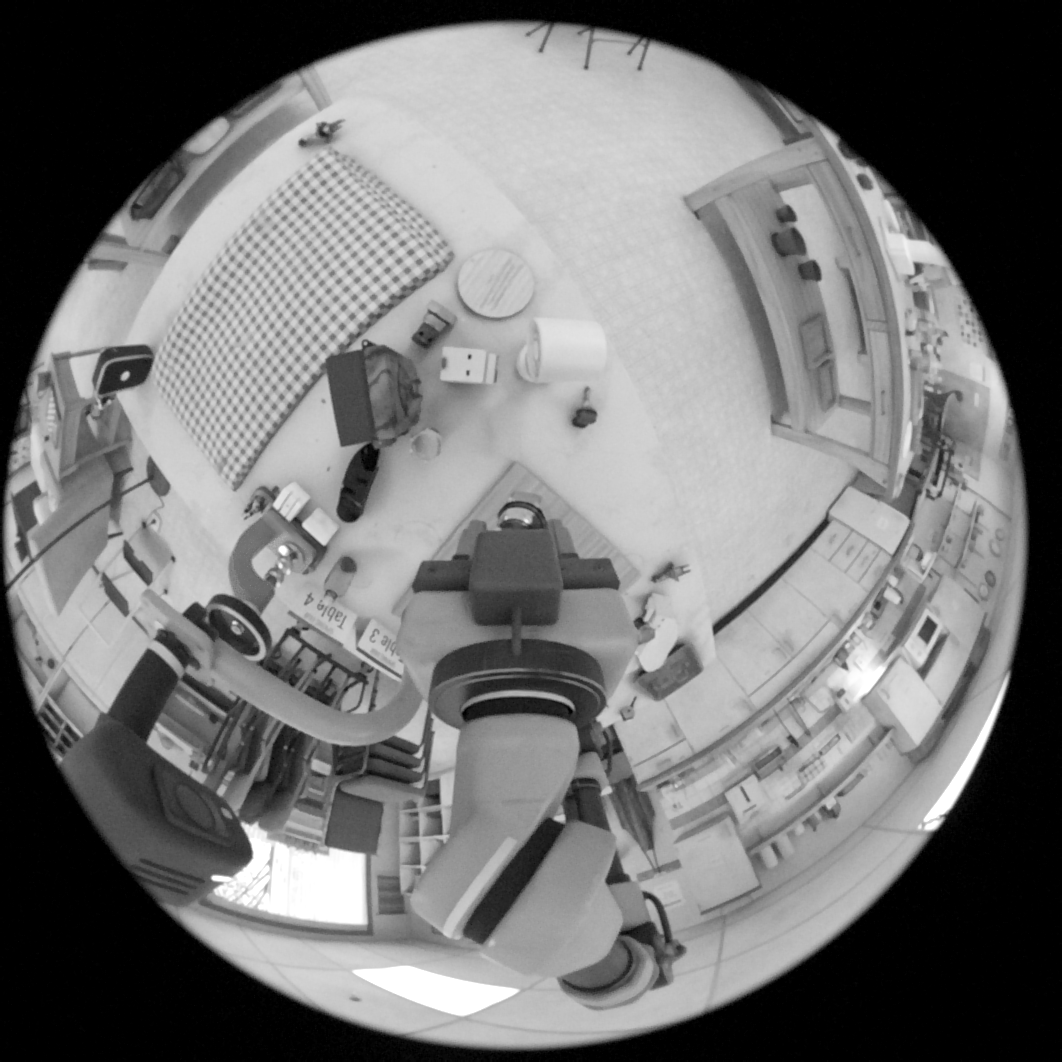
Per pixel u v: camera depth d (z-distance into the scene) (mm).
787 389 976
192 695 1295
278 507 346
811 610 1469
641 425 418
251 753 742
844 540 1506
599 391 383
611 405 396
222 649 112
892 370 336
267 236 160
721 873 725
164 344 161
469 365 272
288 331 253
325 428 340
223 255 138
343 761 1138
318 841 1494
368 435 232
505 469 420
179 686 1228
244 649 250
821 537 1708
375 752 1181
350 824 947
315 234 190
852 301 777
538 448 412
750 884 520
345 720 158
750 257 618
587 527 480
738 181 322
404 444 376
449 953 743
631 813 1641
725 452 1294
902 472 519
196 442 278
